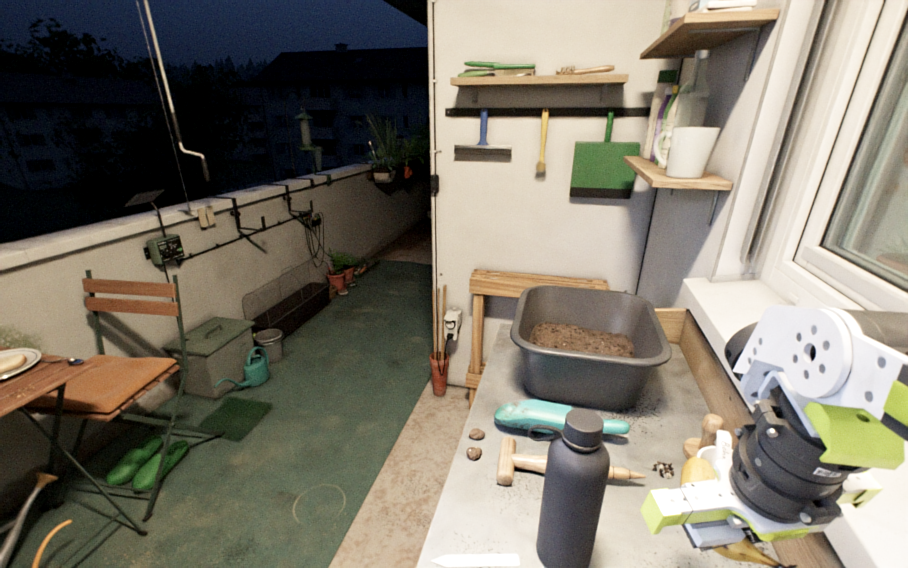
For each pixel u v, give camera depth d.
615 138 1.719
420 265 4.352
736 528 0.352
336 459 1.902
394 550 1.510
